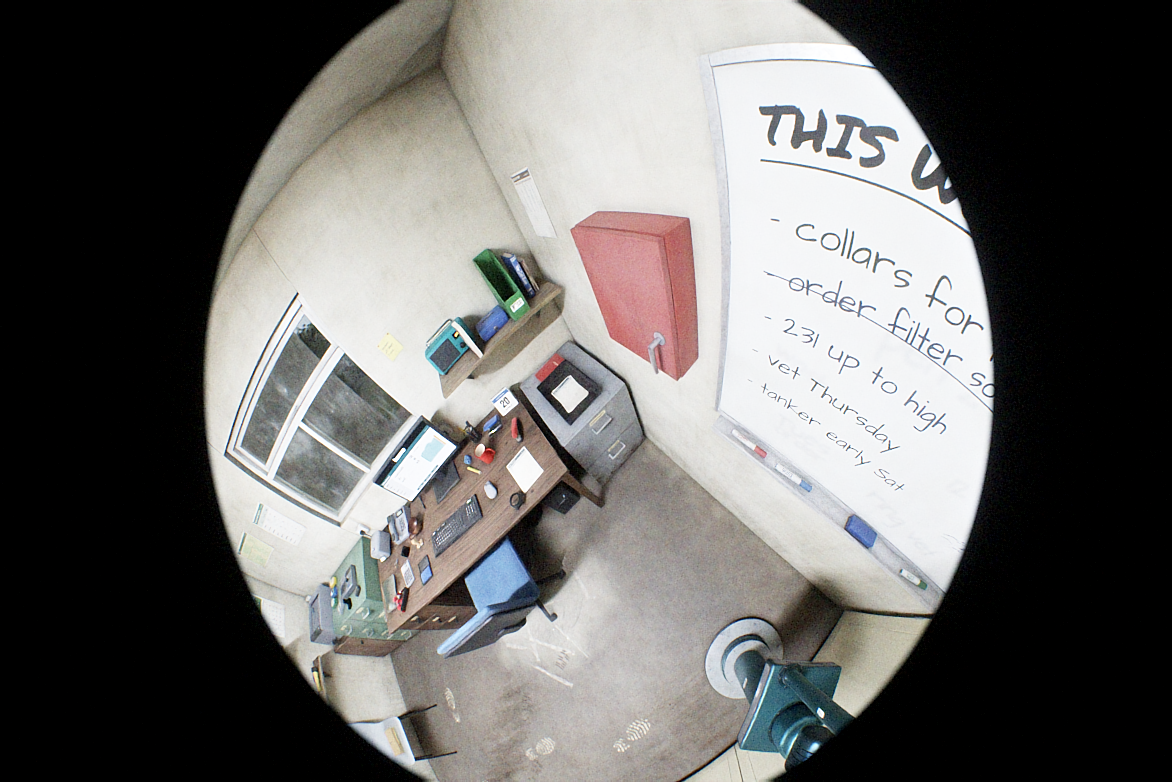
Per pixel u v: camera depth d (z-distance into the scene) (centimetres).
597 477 163.4
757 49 11.4
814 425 44.2
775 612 90.8
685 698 78.5
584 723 80.6
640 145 37.8
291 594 66.8
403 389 112.2
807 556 80.1
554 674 106.3
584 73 30.7
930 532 17.7
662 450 178.1
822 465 47.2
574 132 45.9
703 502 148.2
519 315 114.2
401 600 89.5
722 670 77.8
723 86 18.7
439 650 61.8
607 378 141.9
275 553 59.0
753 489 92.9
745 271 39.2
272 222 32.7
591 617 126.6
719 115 22.4
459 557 103.1
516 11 21.4
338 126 35.6
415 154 67.1
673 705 77.6
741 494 107.1
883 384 24.3
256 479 49.8
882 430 27.2
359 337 85.5
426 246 91.8
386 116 48.7
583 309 124.1
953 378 11.3
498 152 76.3
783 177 22.4
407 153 64.5
